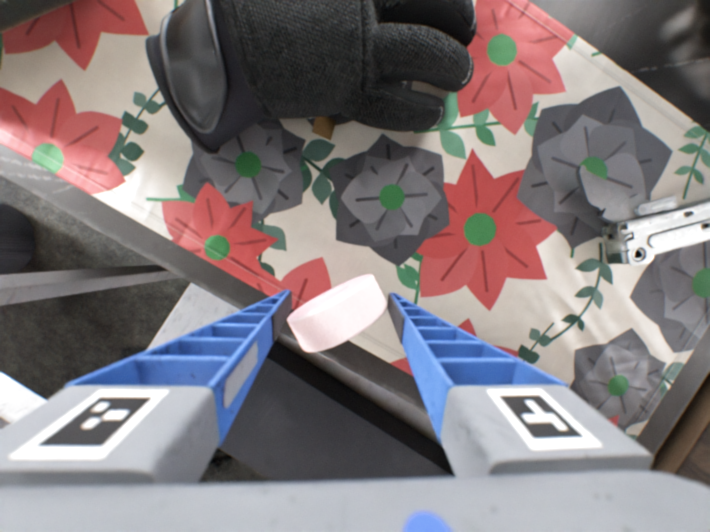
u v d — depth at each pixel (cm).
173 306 81.2
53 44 18.2
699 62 20.4
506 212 20.5
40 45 18.2
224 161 19.3
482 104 19.8
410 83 19.5
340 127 19.5
